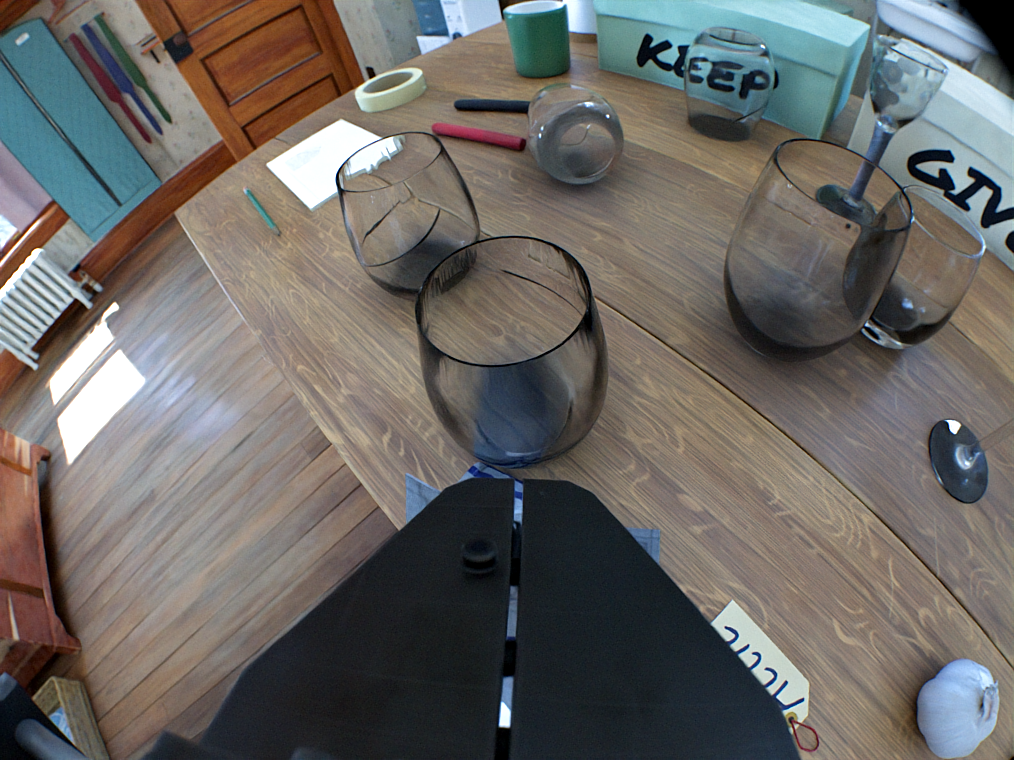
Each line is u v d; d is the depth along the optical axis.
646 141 0.349
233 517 1.166
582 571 0.065
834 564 0.168
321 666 0.050
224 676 0.955
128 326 1.839
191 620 1.049
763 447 0.206
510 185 0.356
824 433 0.198
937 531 0.151
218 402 1.390
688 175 0.315
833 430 0.197
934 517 0.155
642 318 0.262
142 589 1.135
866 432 0.189
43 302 1.897
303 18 1.353
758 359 0.229
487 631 0.055
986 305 0.186
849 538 0.170
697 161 0.321
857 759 0.120
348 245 0.371
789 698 0.147
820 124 0.288
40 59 1.141
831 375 0.210
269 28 1.311
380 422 0.275
